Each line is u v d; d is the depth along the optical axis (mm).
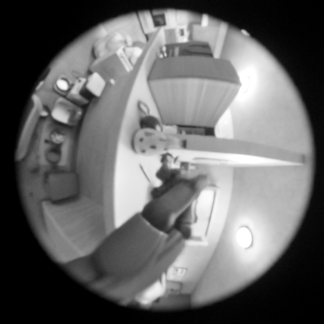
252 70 702
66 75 314
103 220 395
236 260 748
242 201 1206
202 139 505
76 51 263
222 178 1732
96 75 401
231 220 1370
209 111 328
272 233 437
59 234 182
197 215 2467
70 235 198
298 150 335
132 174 213
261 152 413
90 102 610
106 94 580
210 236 1629
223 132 1801
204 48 251
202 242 1439
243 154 444
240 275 489
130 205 204
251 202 976
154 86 238
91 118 585
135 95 177
